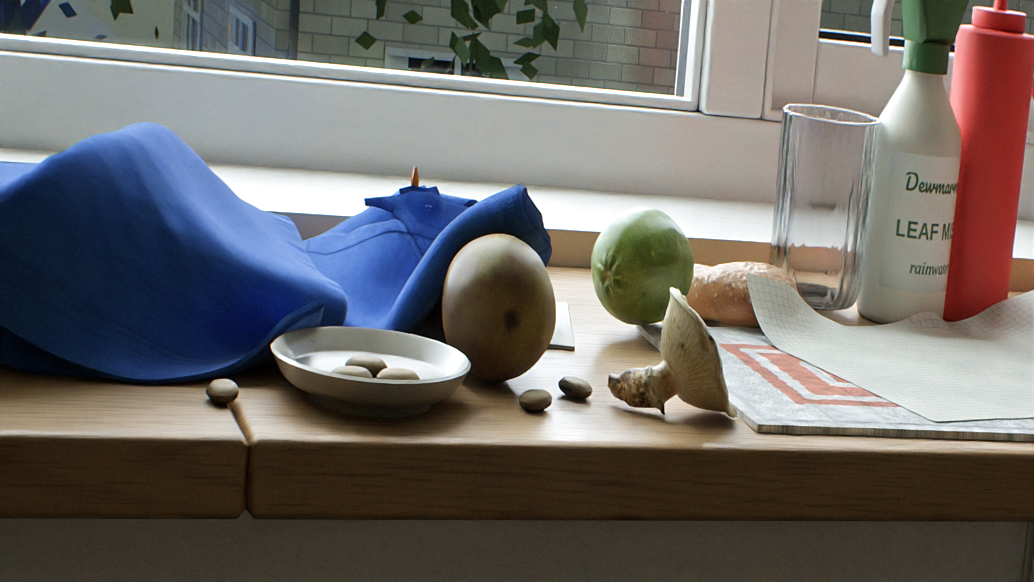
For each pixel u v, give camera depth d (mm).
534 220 1073
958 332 1314
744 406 1044
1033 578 1109
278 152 1437
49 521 907
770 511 1000
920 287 1300
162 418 902
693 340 1002
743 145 1572
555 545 1003
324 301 1028
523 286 1007
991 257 1336
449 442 932
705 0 1550
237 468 894
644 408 1030
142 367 955
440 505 933
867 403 1083
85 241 942
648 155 1544
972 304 1341
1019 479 1052
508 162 1503
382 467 919
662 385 1015
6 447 854
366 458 915
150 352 964
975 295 1339
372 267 1097
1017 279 1497
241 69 1428
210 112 1414
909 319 1302
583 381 1030
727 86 1557
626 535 1017
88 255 944
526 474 946
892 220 1295
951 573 1095
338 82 1447
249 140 1428
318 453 906
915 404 1092
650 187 1550
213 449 888
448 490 933
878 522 1071
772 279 1226
